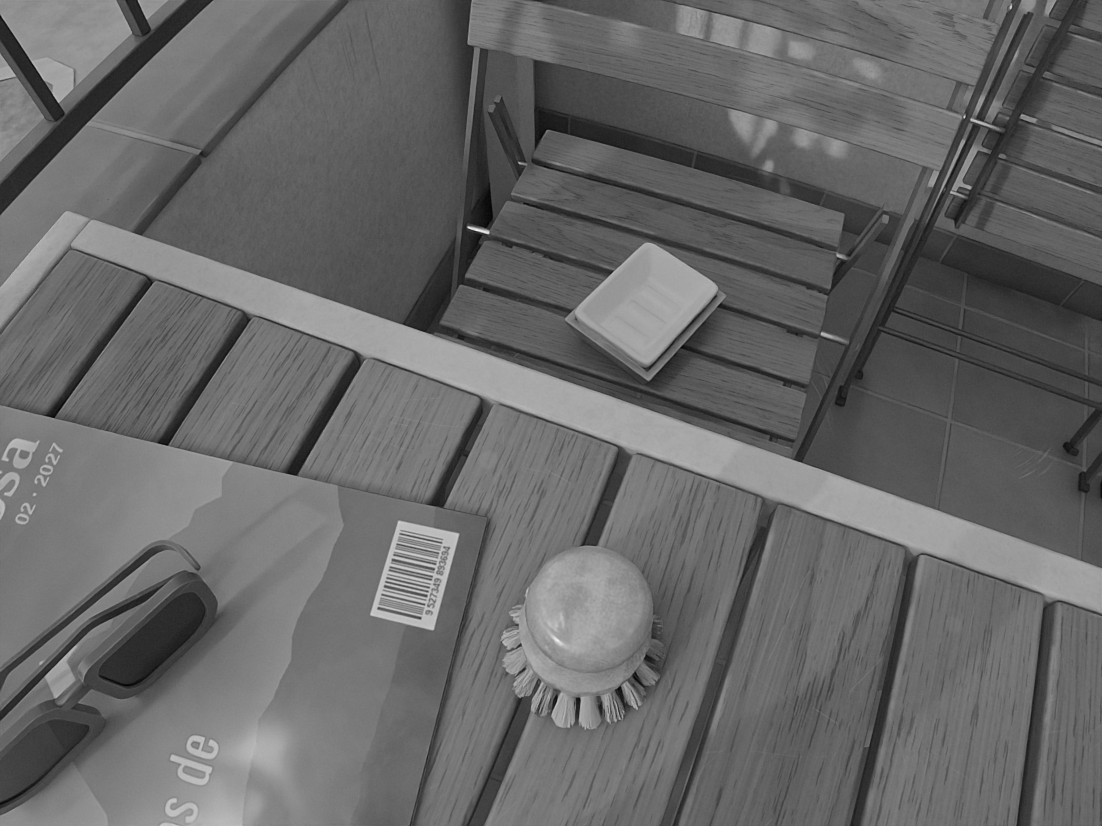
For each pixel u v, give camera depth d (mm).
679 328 666
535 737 295
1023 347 1248
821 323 729
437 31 935
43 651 304
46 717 254
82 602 280
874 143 606
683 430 363
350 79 789
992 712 295
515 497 346
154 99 640
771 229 796
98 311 398
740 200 807
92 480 344
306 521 336
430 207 1119
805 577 326
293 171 753
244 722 292
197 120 624
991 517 1095
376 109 866
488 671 308
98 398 371
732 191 814
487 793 918
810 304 740
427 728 293
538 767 289
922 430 1170
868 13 551
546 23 642
